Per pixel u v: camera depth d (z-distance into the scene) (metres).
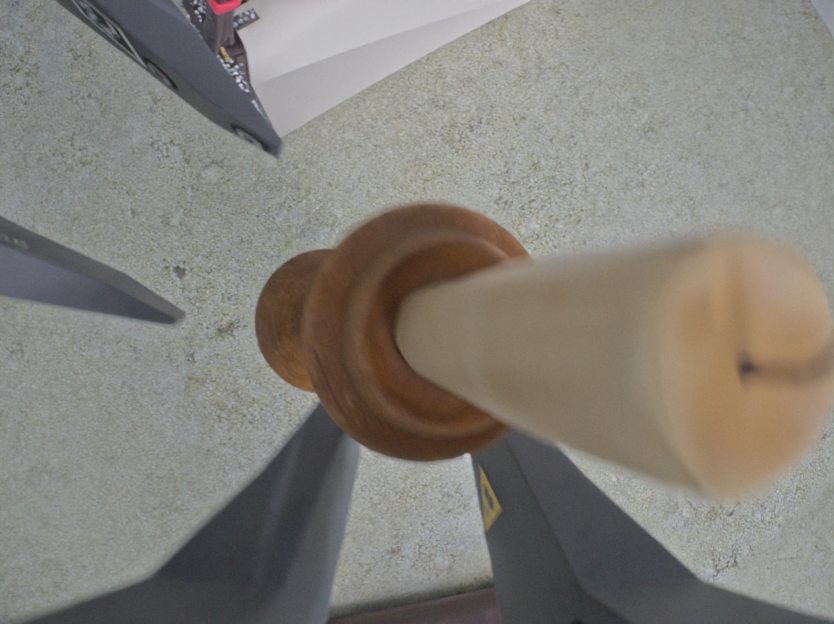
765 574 0.395
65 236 0.305
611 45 0.342
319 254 0.201
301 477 0.072
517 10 0.332
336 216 0.327
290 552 0.060
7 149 0.295
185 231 0.316
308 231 0.326
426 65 0.327
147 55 0.079
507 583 0.084
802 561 0.400
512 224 0.343
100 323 0.313
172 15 0.073
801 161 0.369
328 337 0.071
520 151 0.339
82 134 0.302
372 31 0.244
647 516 0.374
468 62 0.330
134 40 0.075
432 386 0.074
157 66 0.081
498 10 0.312
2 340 0.304
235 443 0.330
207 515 0.331
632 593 0.055
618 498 0.369
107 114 0.303
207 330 0.322
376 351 0.070
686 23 0.348
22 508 0.314
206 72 0.078
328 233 0.328
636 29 0.343
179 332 0.320
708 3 0.349
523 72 0.335
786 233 0.371
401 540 0.350
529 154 0.340
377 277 0.068
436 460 0.078
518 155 0.339
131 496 0.324
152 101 0.306
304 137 0.321
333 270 0.072
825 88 0.368
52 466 0.315
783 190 0.368
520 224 0.343
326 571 0.081
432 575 0.355
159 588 0.051
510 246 0.080
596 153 0.346
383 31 0.251
